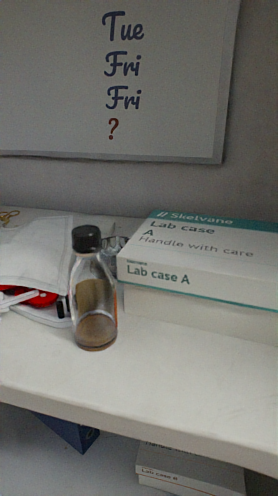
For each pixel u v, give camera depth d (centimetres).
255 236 31.0
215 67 39.4
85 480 53.2
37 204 58.7
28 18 42.6
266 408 22.0
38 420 62.9
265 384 23.8
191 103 42.2
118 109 45.2
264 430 20.6
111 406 22.5
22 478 53.8
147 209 53.1
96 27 40.8
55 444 58.6
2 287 32.1
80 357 26.6
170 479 48.6
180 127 44.1
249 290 25.0
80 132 48.3
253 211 48.4
